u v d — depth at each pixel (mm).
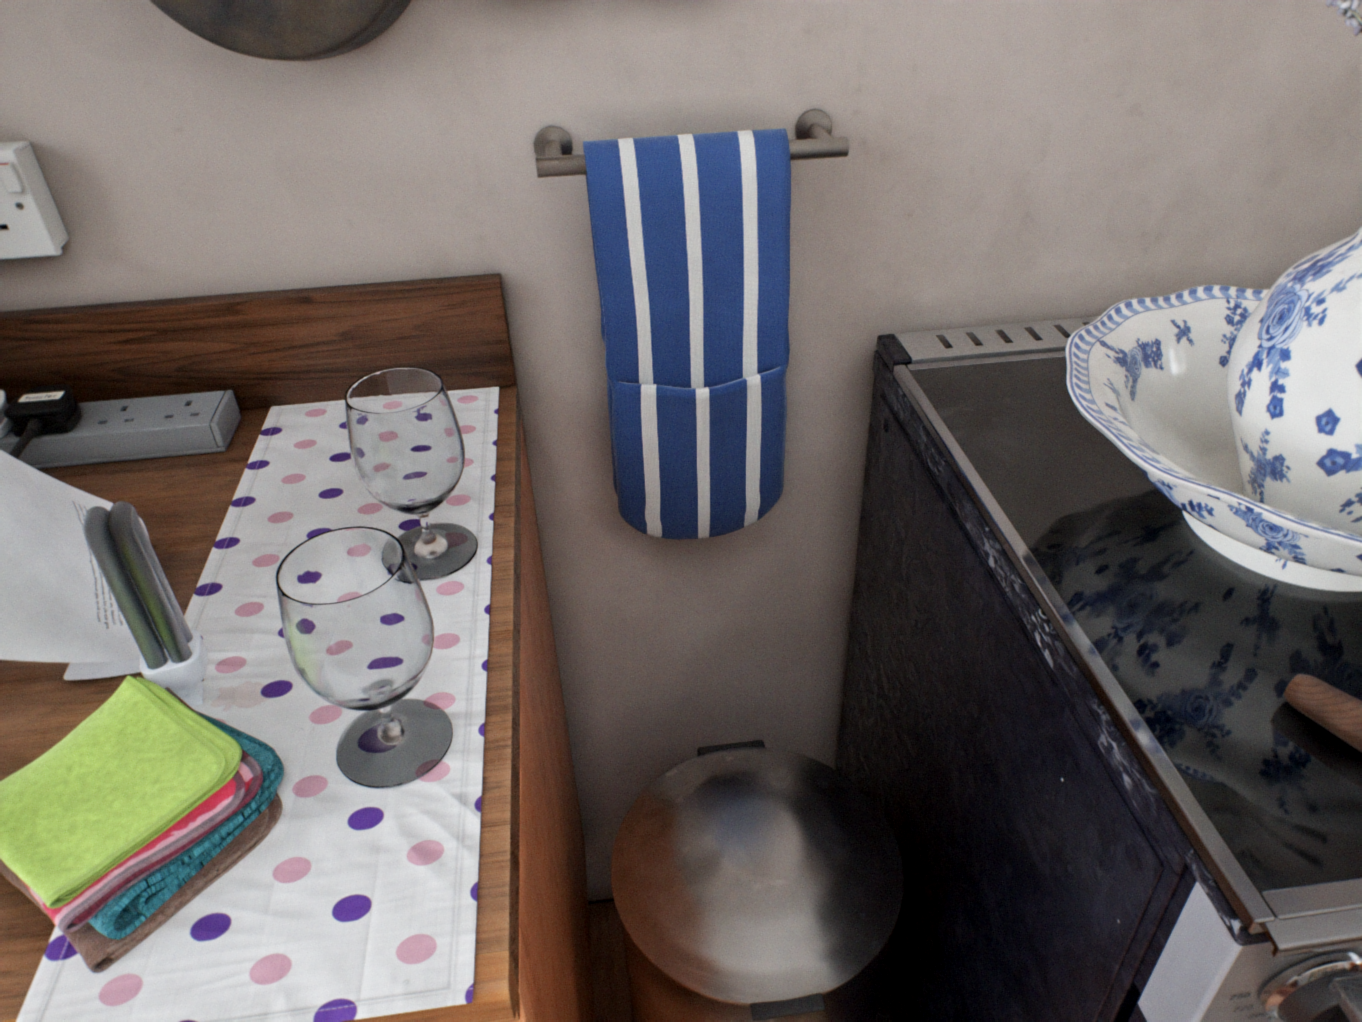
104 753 554
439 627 683
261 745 580
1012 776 745
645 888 858
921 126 884
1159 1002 569
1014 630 714
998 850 788
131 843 506
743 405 919
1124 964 606
